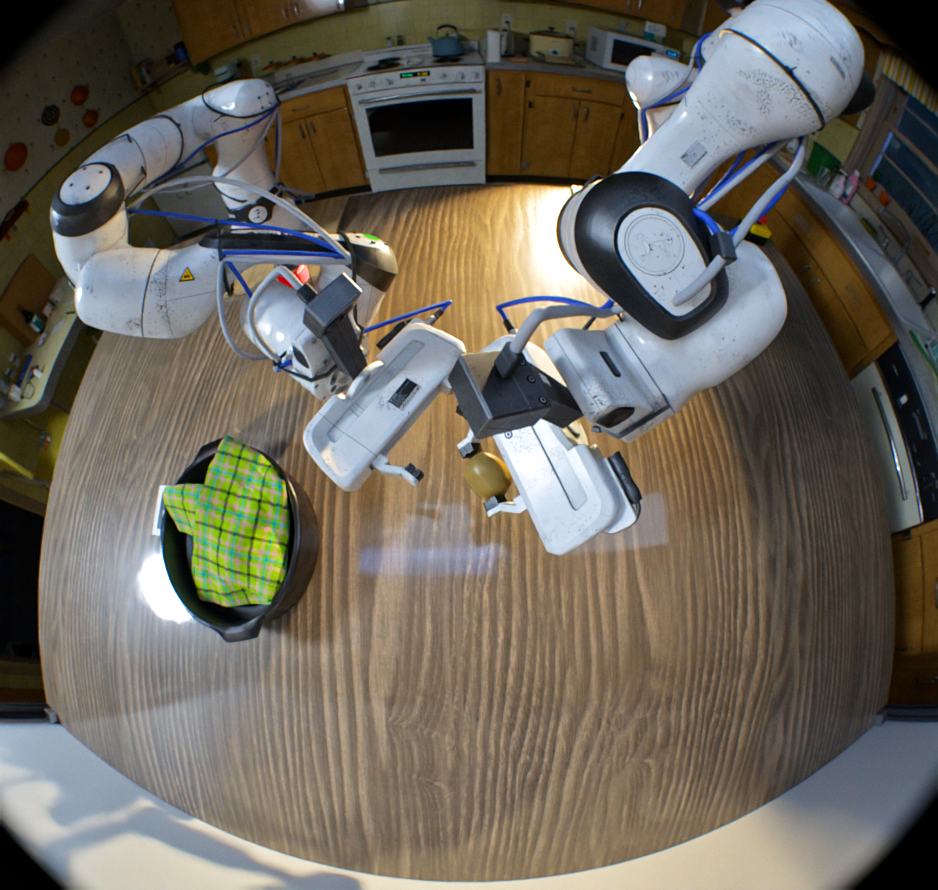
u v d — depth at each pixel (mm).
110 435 533
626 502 275
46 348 877
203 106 317
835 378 510
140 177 291
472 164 1887
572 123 1600
